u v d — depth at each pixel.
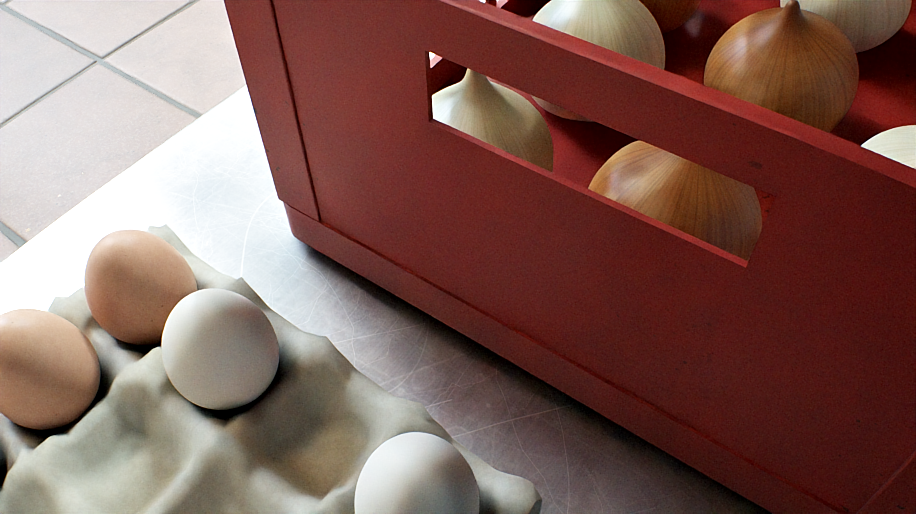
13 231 0.693
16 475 0.284
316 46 0.272
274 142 0.331
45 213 0.703
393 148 0.285
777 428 0.260
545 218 0.259
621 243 0.245
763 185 0.197
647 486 0.306
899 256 0.189
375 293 0.366
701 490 0.304
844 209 0.188
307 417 0.317
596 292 0.269
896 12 0.423
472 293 0.319
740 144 0.193
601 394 0.308
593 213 0.244
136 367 0.312
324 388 0.318
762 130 0.187
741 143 0.193
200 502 0.289
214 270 0.355
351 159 0.306
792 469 0.269
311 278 0.372
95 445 0.304
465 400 0.330
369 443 0.309
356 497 0.262
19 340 0.281
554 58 0.210
